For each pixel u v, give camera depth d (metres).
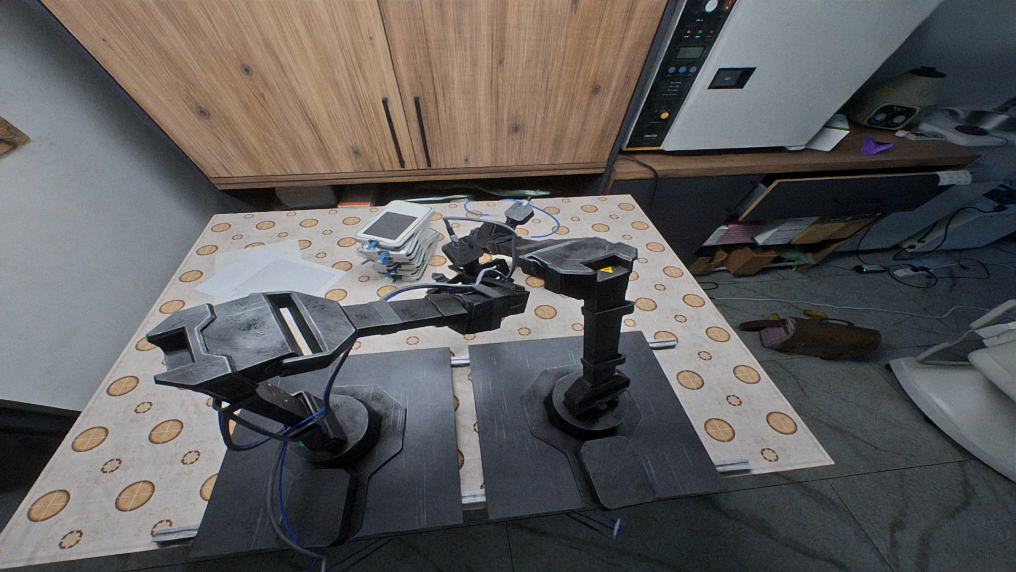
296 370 0.275
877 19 0.897
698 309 0.845
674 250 1.711
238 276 0.894
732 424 0.654
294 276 0.898
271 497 0.435
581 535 1.177
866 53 0.975
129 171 1.134
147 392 0.678
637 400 0.658
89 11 0.689
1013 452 1.272
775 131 1.187
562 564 1.123
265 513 0.525
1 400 0.767
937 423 1.418
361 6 0.728
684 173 1.240
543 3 0.757
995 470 1.339
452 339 0.774
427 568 1.111
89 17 0.697
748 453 0.618
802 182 1.276
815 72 1.010
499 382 0.678
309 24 0.746
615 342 0.441
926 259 2.179
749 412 0.670
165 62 0.780
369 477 0.560
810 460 0.612
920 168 1.466
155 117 0.886
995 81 1.554
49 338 0.859
